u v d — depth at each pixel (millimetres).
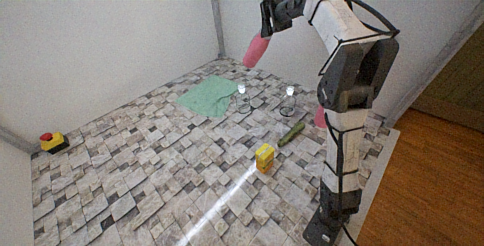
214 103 861
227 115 816
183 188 574
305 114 776
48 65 674
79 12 669
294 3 402
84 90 793
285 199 522
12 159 637
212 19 1102
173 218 510
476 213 1151
